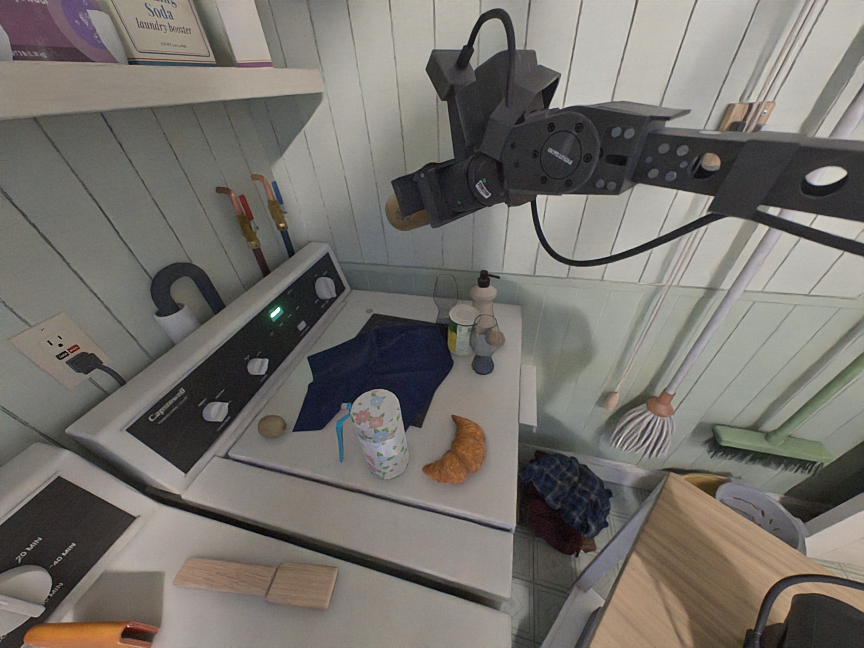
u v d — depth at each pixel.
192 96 0.425
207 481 0.560
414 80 0.669
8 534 0.386
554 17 0.561
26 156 0.446
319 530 0.487
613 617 0.433
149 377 0.539
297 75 0.611
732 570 0.466
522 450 1.400
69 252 0.498
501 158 0.277
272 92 0.556
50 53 0.326
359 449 0.576
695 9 0.517
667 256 0.761
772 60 0.531
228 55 0.721
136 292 0.592
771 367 0.872
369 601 0.418
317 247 0.936
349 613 0.410
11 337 0.448
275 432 0.584
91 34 0.352
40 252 0.468
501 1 0.566
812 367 0.843
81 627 0.364
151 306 0.620
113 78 0.344
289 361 0.787
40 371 0.482
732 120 0.566
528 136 0.248
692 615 0.431
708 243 0.722
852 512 0.936
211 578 0.435
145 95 0.373
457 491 0.508
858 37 0.496
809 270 0.707
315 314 0.882
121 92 0.352
